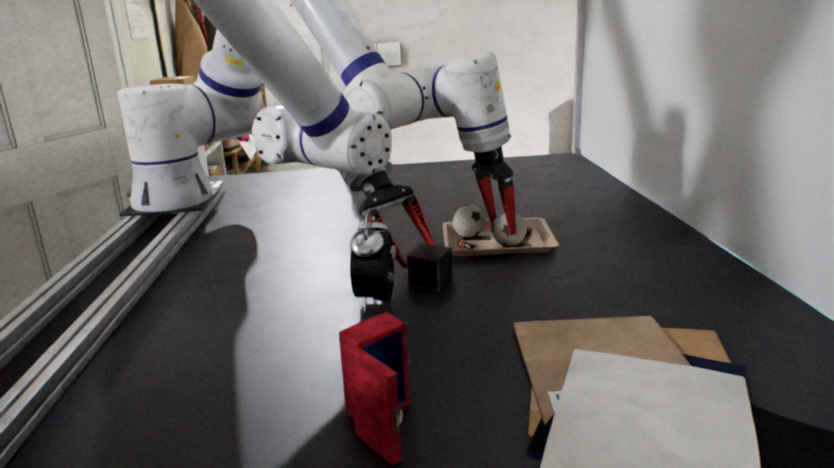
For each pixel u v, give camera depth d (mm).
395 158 2493
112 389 830
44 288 1068
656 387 759
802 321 912
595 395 749
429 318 980
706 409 714
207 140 1553
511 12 2345
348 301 1053
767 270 1063
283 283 1138
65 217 2118
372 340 694
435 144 2488
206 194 1533
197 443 714
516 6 2339
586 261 1166
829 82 886
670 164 1392
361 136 945
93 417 772
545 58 2413
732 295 1003
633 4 1526
